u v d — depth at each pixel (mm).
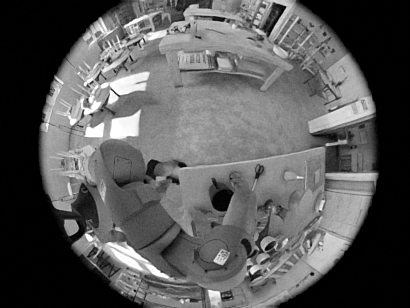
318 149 532
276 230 412
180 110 1314
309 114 1705
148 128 1235
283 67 830
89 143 1034
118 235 179
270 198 431
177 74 1079
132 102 1244
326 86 1072
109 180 54
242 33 733
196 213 148
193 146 1277
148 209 68
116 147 83
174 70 994
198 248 59
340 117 682
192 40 594
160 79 1344
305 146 1535
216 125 1344
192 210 163
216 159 1290
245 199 118
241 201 117
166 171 606
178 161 1221
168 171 634
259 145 1384
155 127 1248
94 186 126
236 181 208
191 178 404
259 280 613
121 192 56
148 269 804
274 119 1483
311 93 1926
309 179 469
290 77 1806
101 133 1108
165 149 1232
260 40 593
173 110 1304
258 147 1379
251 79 1544
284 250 393
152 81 1324
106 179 53
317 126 1353
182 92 1352
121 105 1214
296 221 435
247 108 1437
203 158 1273
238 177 406
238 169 430
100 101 774
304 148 1523
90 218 84
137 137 1201
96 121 1105
